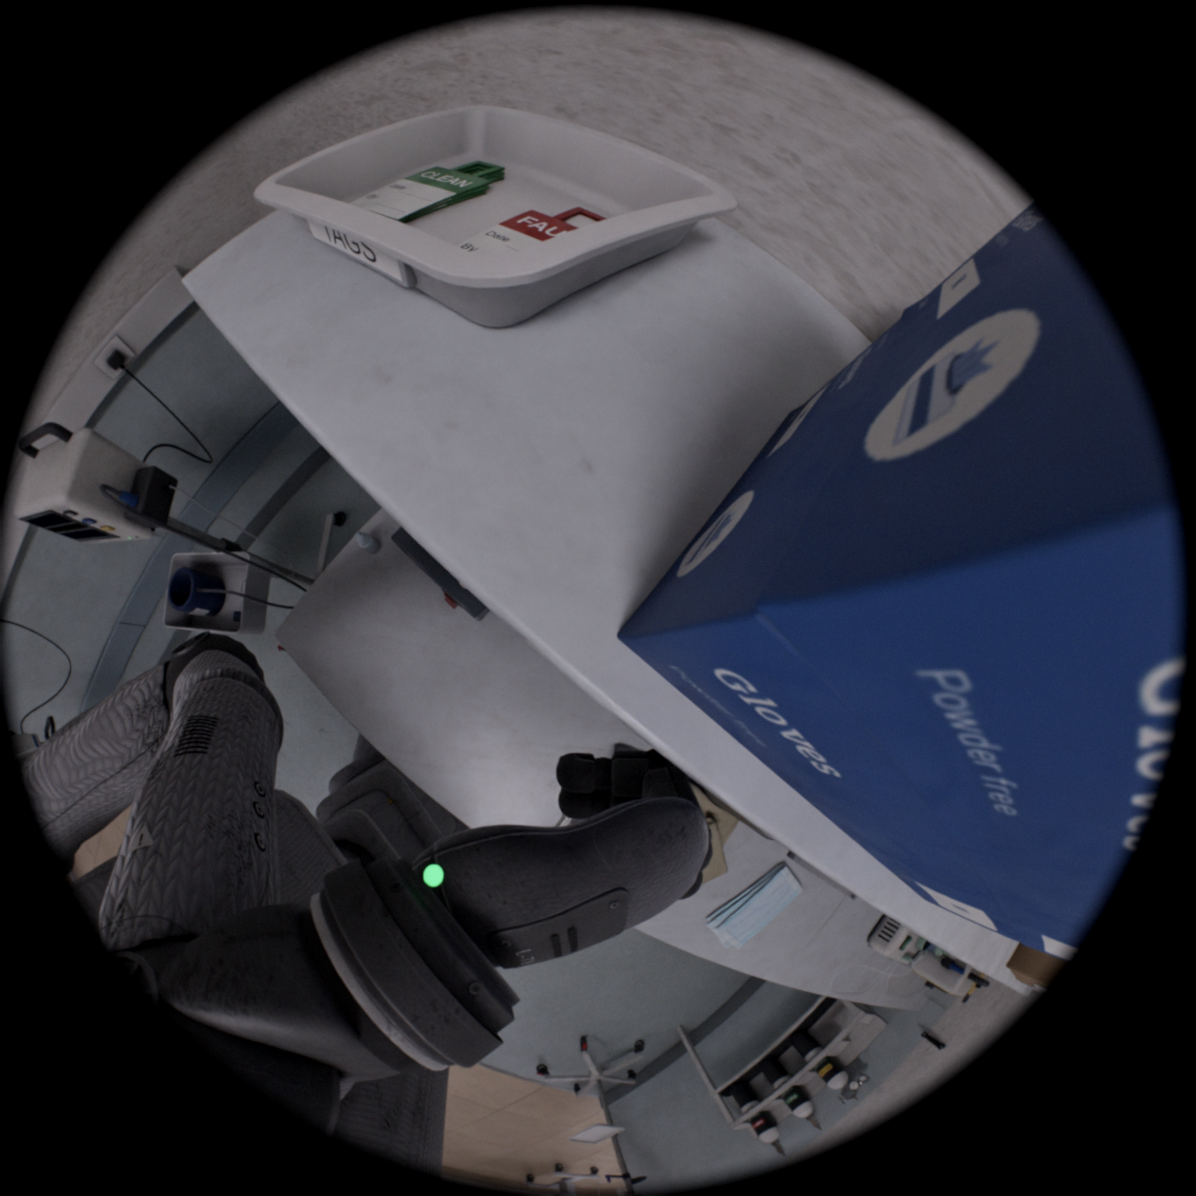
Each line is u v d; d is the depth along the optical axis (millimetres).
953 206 62
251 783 107
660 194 116
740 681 63
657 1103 854
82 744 92
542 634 101
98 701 656
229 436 828
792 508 53
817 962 530
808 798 104
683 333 127
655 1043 1181
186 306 392
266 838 94
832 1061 595
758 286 146
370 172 98
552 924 73
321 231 85
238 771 103
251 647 1185
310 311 100
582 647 102
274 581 1245
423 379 105
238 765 106
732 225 156
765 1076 732
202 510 877
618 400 116
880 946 505
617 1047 1147
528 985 1165
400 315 107
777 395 131
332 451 97
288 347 97
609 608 105
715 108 87
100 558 540
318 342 100
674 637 68
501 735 505
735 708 80
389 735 474
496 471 105
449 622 514
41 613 345
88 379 256
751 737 92
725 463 120
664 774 140
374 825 571
